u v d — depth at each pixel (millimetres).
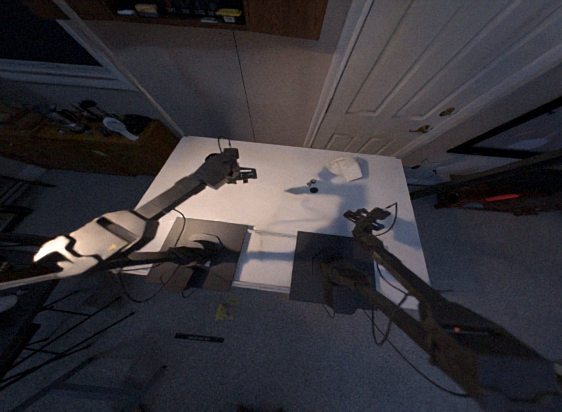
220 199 709
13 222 1431
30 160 1557
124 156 1224
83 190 1664
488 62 605
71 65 788
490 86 690
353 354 1128
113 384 1025
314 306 1254
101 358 1079
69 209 1563
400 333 1192
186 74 763
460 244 1520
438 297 218
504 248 1515
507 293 1338
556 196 1366
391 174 804
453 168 1415
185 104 955
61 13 509
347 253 593
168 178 752
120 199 1630
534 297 1330
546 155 461
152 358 1087
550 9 462
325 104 854
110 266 200
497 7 467
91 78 827
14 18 618
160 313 1203
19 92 984
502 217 1668
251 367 1081
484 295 1326
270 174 781
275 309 1237
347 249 600
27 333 803
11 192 1564
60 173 1753
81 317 1178
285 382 1053
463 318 183
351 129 1041
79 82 856
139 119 1044
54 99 1017
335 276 466
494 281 1378
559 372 299
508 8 471
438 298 216
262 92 823
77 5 494
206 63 703
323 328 1191
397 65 644
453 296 1315
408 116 903
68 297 1232
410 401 1030
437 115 867
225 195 719
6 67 798
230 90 829
